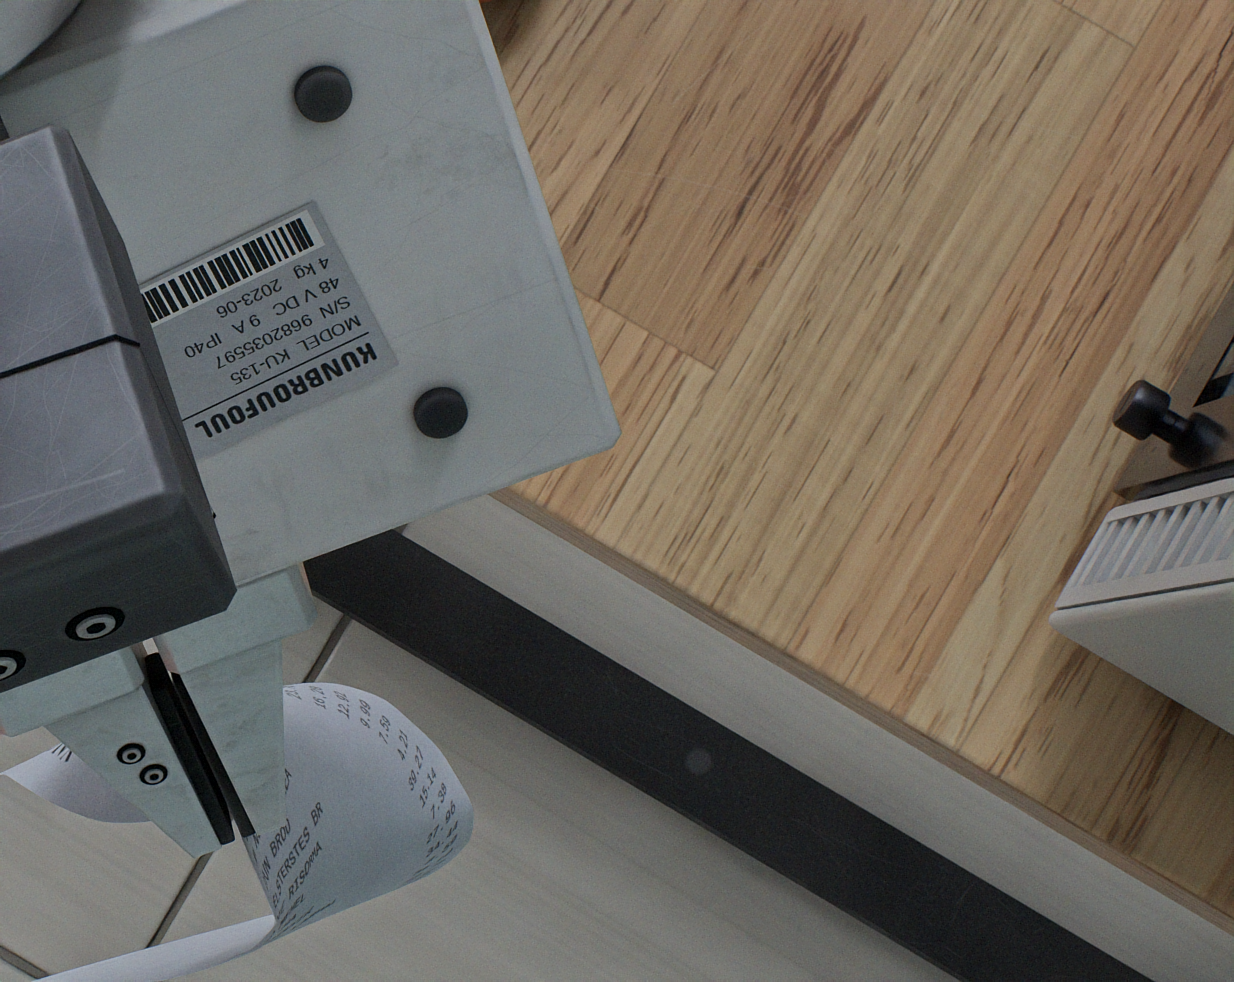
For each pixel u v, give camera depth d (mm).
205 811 427
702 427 704
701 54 710
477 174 358
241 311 364
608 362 705
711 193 708
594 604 1442
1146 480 666
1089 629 662
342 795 469
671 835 1434
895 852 1406
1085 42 710
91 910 1432
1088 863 1433
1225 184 707
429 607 1414
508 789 1436
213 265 361
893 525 702
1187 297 706
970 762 700
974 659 700
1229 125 708
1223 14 710
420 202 359
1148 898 1432
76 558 278
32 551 277
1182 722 699
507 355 371
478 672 1412
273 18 345
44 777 453
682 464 703
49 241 289
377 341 368
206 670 408
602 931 1431
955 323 705
